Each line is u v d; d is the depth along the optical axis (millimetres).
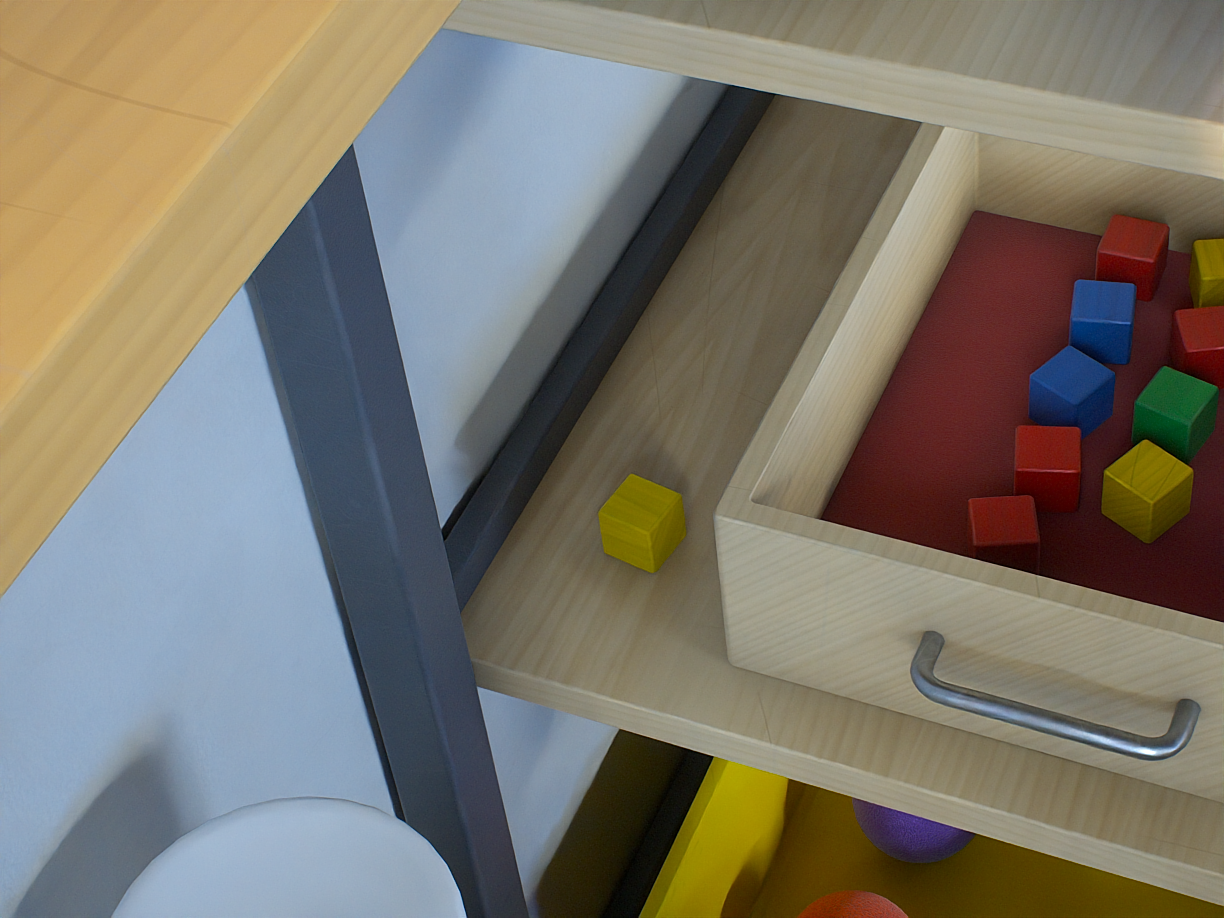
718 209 1080
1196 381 934
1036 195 1032
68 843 734
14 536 278
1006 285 1017
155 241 292
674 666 901
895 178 954
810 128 1114
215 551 776
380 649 872
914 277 982
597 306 1016
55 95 311
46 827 720
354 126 331
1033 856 1250
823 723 877
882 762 863
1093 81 612
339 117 327
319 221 718
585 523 955
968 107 624
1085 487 934
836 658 868
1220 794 835
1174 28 625
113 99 309
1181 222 1010
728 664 900
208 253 304
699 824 1130
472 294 913
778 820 1251
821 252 1054
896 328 975
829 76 636
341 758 901
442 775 920
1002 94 617
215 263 306
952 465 948
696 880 1141
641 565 932
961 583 810
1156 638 789
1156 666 800
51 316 281
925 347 995
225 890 701
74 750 724
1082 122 613
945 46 627
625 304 1016
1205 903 1222
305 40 315
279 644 833
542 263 968
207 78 310
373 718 920
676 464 973
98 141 303
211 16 320
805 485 904
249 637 811
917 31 633
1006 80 616
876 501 938
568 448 985
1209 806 839
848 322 906
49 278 286
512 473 953
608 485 968
